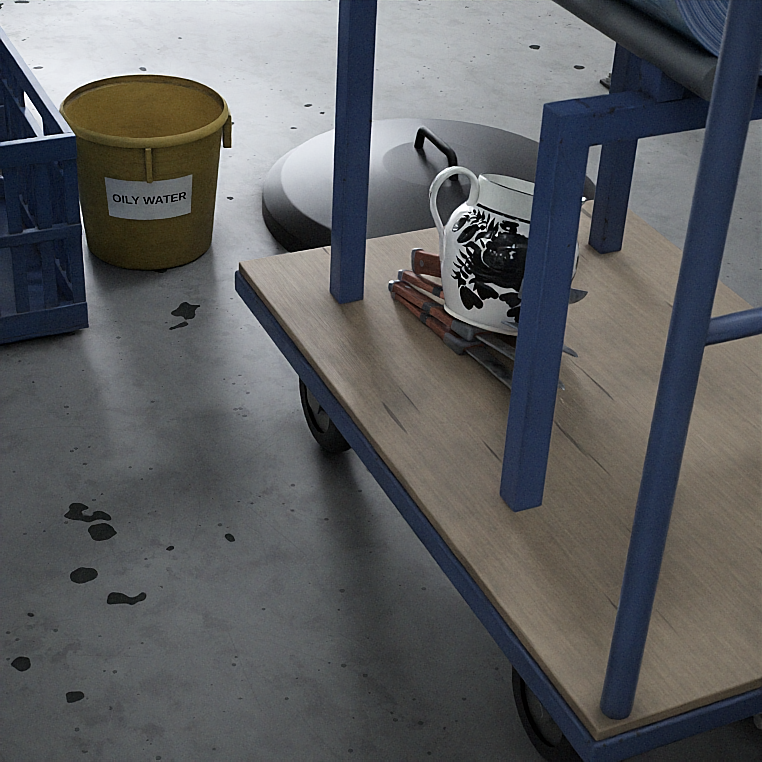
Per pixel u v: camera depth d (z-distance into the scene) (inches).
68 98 82.39
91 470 67.77
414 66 110.04
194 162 80.12
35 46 109.76
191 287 81.81
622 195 69.89
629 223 74.07
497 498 55.12
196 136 78.93
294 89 105.39
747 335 39.68
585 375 62.35
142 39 111.93
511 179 64.58
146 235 81.57
